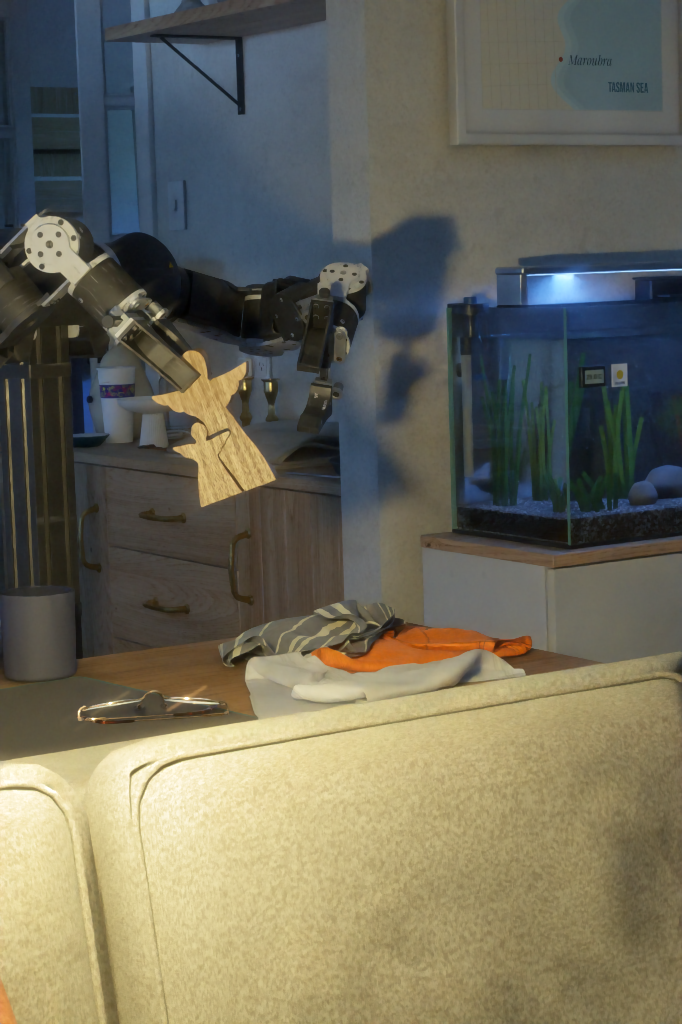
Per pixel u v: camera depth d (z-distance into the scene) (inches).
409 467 141.72
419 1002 64.93
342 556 154.37
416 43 139.50
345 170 140.46
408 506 141.91
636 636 132.82
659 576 133.46
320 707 84.30
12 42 266.52
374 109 138.15
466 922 66.36
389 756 65.96
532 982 67.52
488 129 141.79
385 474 140.73
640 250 150.91
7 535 103.75
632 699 71.78
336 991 63.24
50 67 280.44
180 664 94.79
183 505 172.79
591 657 131.01
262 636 96.88
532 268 132.19
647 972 69.95
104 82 223.47
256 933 62.51
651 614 133.35
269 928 62.71
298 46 187.06
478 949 66.48
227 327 110.39
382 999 64.15
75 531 103.86
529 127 143.58
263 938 62.54
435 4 140.07
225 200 199.31
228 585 168.01
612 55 146.91
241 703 85.99
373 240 138.86
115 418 194.48
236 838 62.96
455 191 142.04
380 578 141.21
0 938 58.26
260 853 63.14
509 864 67.29
